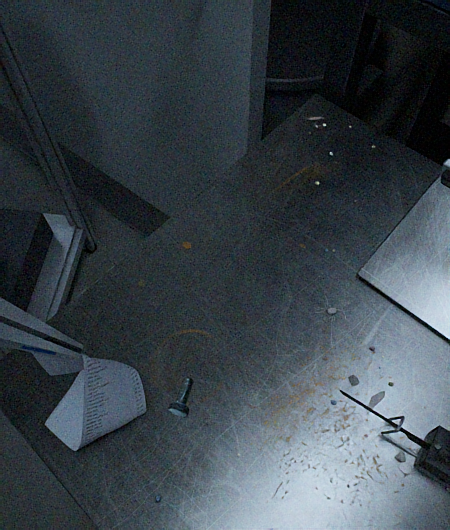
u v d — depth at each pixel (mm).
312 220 670
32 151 1712
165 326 598
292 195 691
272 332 591
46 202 1691
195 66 871
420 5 604
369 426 537
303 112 769
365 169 712
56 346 459
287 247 650
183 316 604
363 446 528
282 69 1608
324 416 543
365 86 1199
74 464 524
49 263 1400
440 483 511
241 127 905
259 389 558
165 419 544
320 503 502
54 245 1429
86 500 508
